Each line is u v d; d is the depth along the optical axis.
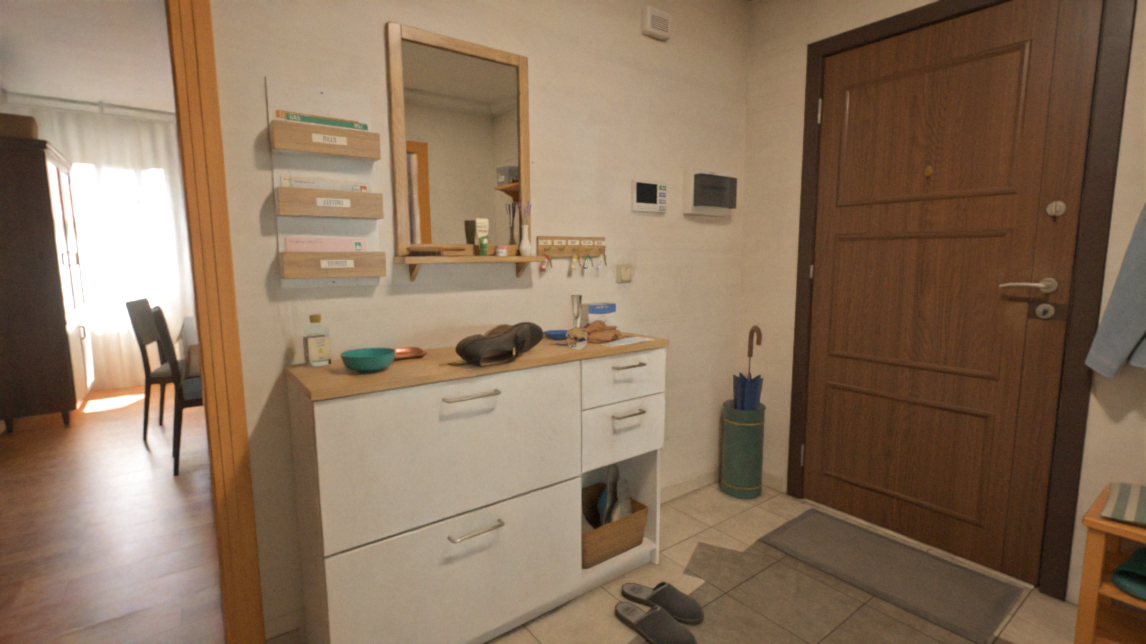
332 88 1.545
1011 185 1.884
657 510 2.060
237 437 1.477
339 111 1.562
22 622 1.773
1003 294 1.928
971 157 1.976
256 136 1.451
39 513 2.527
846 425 2.433
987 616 1.772
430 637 1.498
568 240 2.098
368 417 1.333
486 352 1.550
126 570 2.064
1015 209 1.885
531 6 1.918
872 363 2.319
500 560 1.616
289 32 1.474
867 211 2.285
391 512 1.393
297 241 1.526
